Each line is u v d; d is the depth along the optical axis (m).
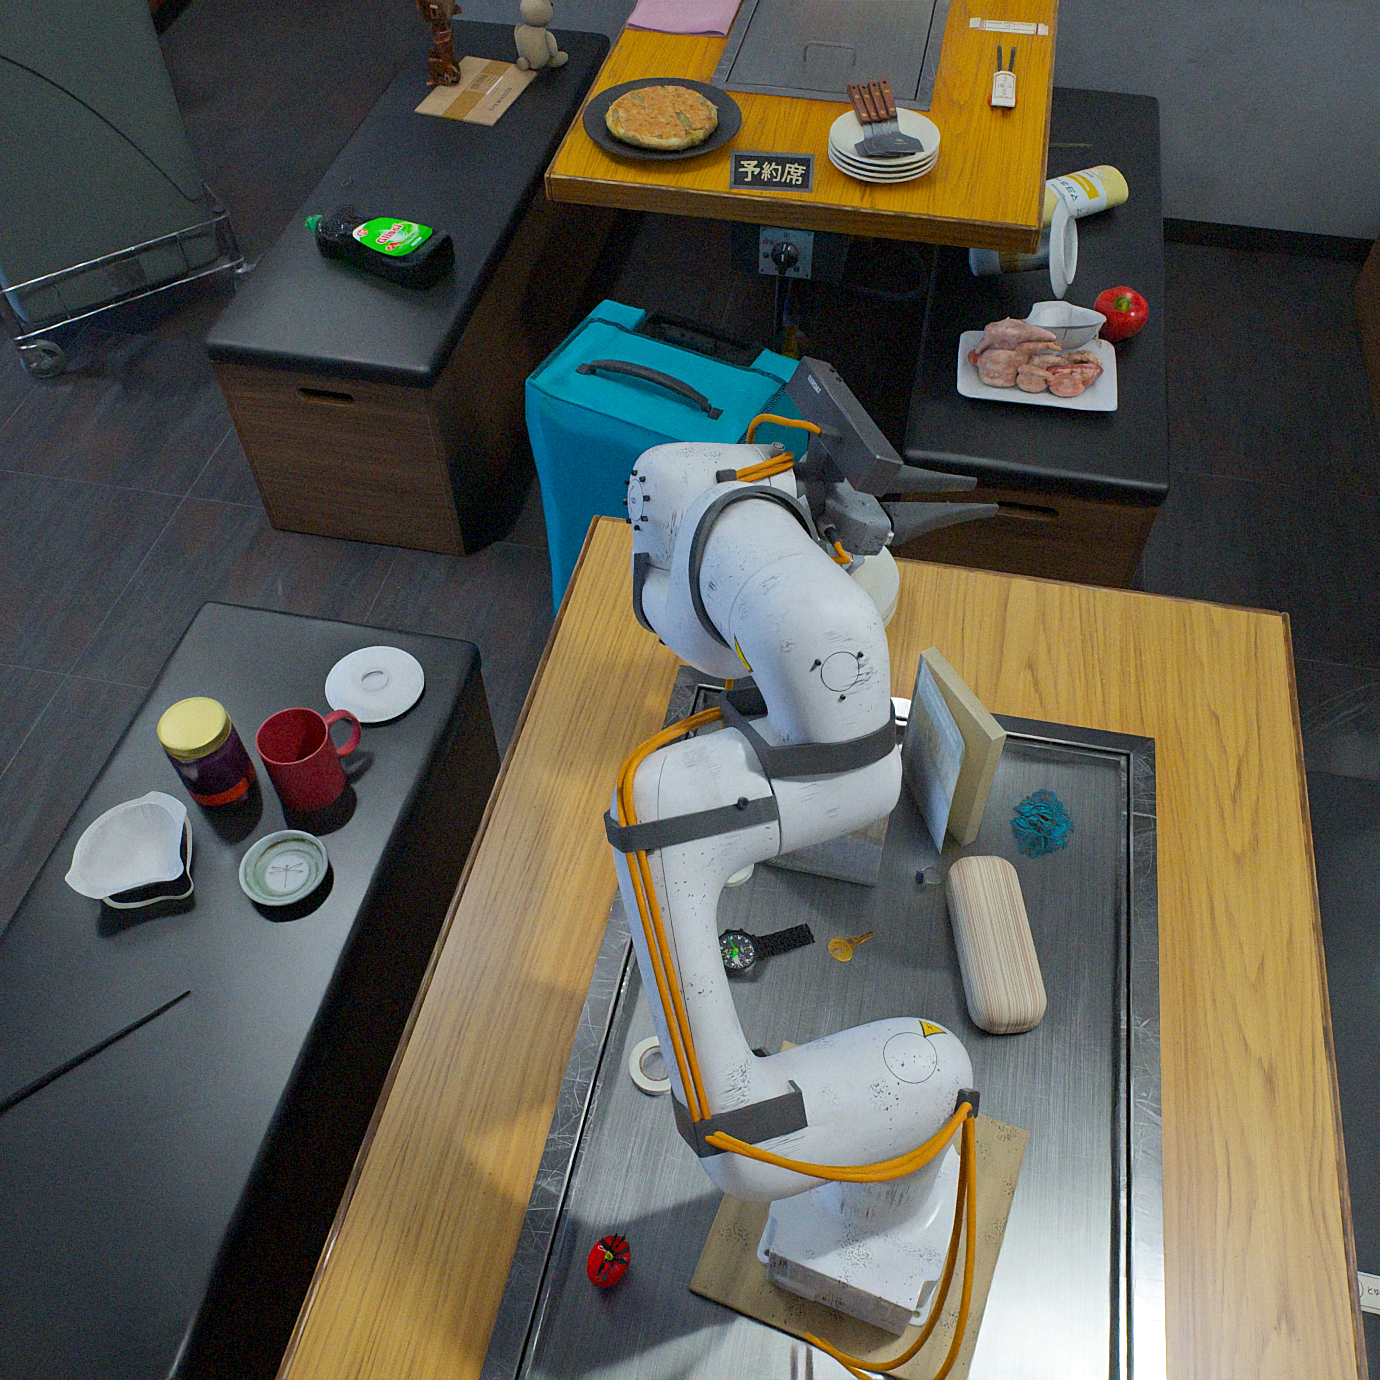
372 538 2.386
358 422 2.165
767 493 0.808
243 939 1.417
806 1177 0.744
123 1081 1.317
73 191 2.485
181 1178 1.257
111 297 2.667
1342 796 1.543
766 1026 1.083
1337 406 2.657
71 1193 1.247
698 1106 0.732
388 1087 1.035
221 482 2.502
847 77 2.064
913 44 2.134
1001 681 1.298
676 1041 0.710
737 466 0.885
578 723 1.263
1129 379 2.031
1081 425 1.960
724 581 0.751
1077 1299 0.952
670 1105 1.041
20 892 1.940
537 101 2.568
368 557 2.378
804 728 0.710
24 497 2.474
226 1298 1.245
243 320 2.118
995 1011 1.056
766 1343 0.932
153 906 1.442
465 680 1.659
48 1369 1.152
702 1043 0.720
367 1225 0.969
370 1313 0.931
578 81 2.624
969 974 1.083
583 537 2.011
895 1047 0.766
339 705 1.601
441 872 1.703
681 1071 0.713
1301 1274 0.950
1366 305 2.789
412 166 2.412
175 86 3.470
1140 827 1.187
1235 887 1.152
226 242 2.732
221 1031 1.351
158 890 1.454
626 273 2.941
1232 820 1.196
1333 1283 0.946
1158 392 2.014
